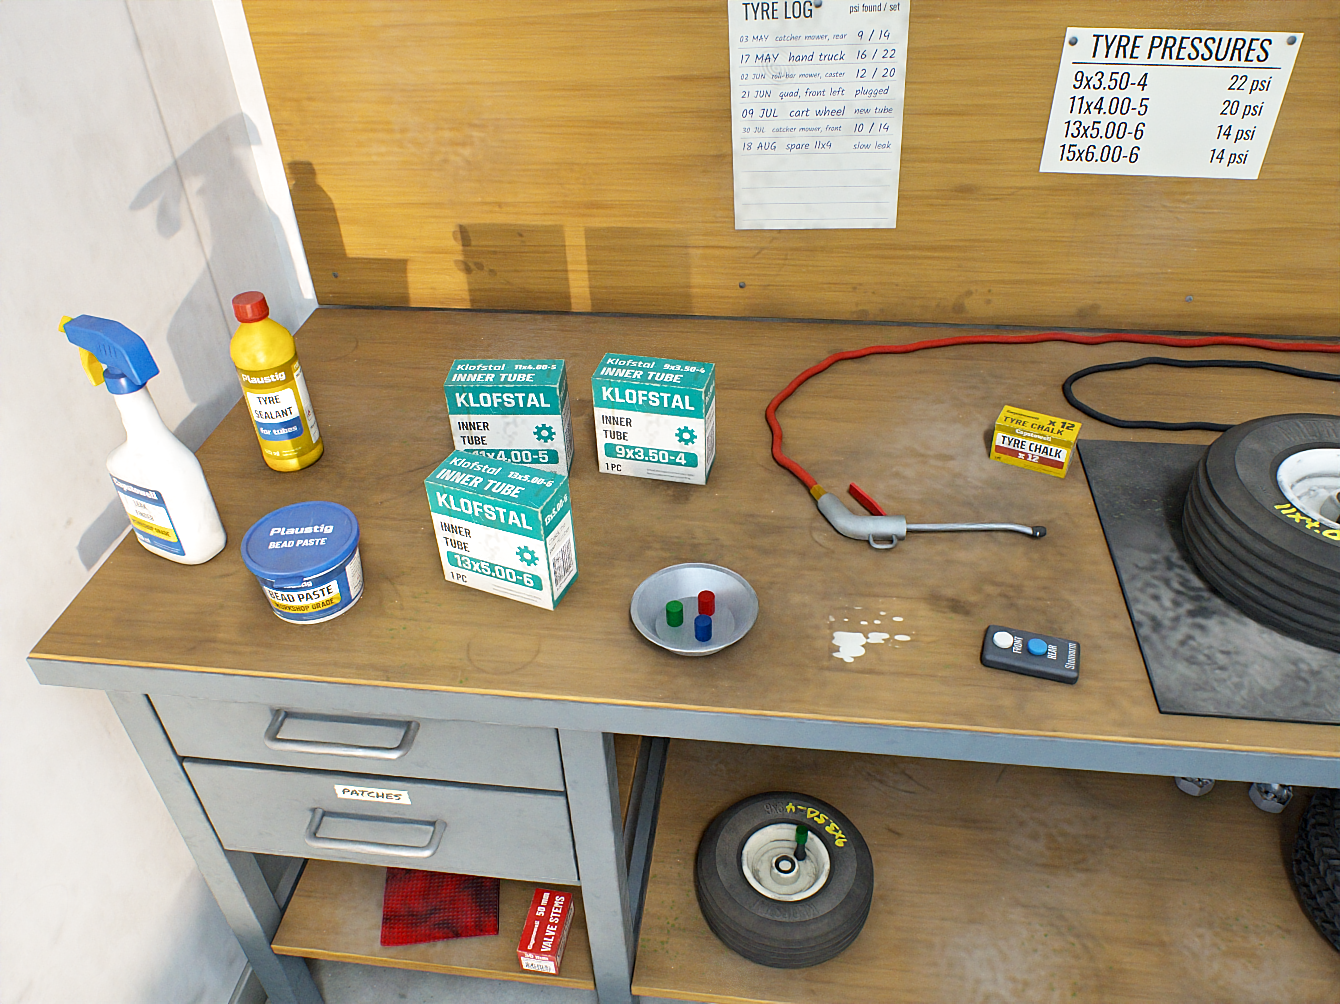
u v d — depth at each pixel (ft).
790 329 4.733
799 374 4.361
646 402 3.666
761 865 4.530
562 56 4.226
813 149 4.322
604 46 4.181
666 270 4.743
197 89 4.272
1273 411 4.082
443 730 3.422
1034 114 4.126
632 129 4.371
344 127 4.525
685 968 4.339
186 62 4.185
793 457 3.943
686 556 3.510
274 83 4.445
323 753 3.344
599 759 3.398
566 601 3.356
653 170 4.467
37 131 3.392
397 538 3.638
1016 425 3.773
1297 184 4.153
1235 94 3.980
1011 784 5.011
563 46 4.202
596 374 3.675
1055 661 3.012
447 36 4.235
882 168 4.332
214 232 4.457
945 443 3.983
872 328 4.716
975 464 3.867
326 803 3.769
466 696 3.073
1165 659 3.047
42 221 3.440
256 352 3.659
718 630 3.215
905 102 4.163
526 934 4.324
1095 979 4.237
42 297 3.460
